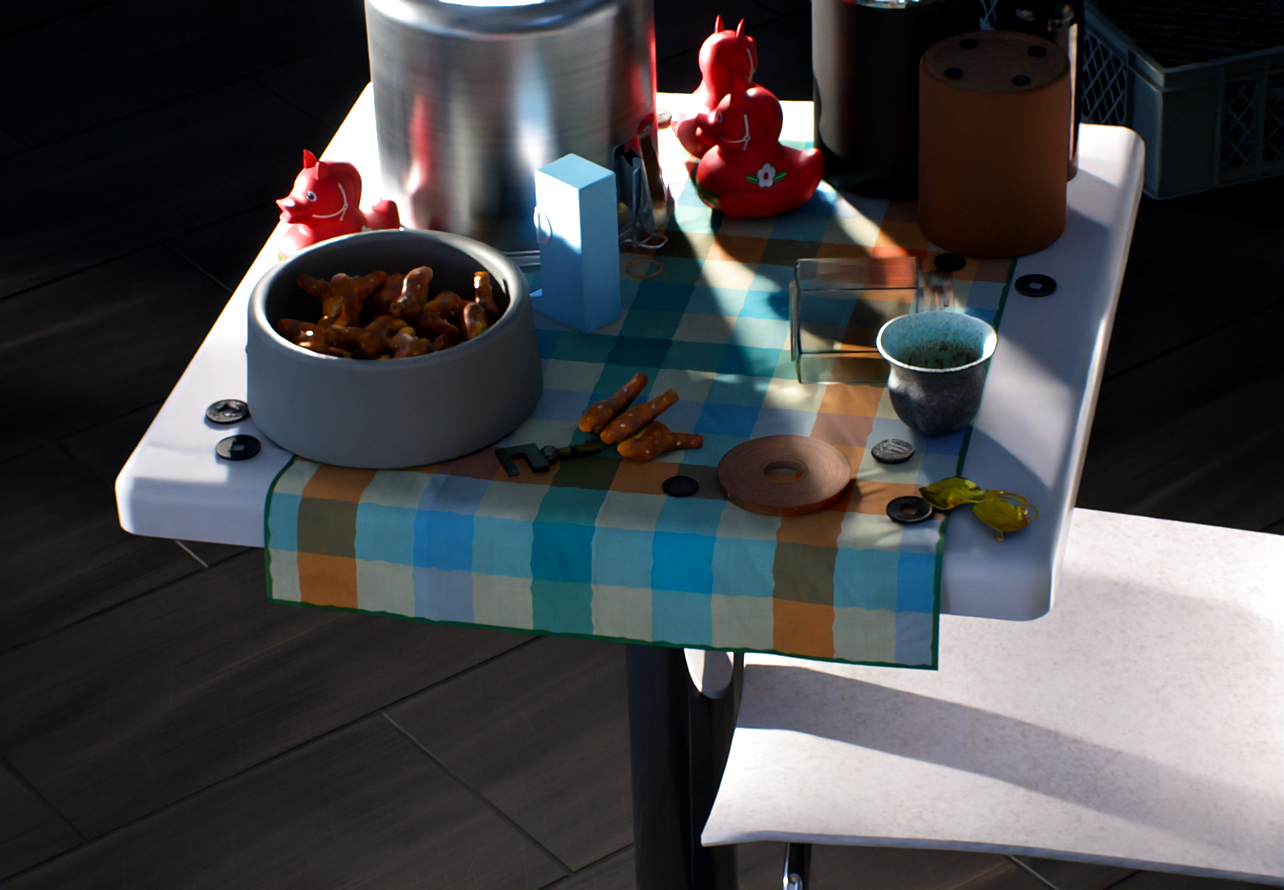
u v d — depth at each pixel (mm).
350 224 2317
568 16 2267
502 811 3092
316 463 2154
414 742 3184
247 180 4128
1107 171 2446
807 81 4301
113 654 3315
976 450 2143
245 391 2231
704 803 2509
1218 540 2629
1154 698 2461
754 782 2373
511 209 2326
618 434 2145
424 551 2110
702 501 2103
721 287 2323
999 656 2495
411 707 3228
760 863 3018
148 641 3331
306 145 4200
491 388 2146
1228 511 3460
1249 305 3802
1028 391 2200
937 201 2340
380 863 3035
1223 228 3950
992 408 2184
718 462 2139
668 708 2462
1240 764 2400
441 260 2251
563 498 2110
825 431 2165
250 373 2181
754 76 4318
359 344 2165
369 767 3152
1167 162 3978
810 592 2065
